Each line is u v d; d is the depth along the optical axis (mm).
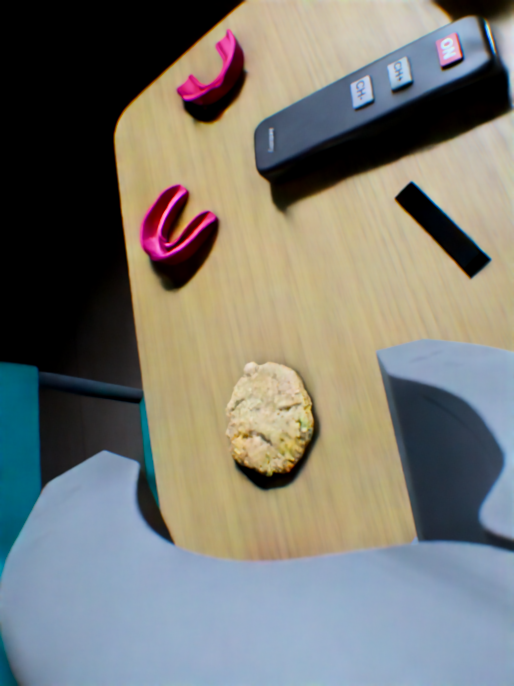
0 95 2763
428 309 334
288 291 399
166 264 484
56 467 1784
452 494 112
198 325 446
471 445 96
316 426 363
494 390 92
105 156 2002
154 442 448
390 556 66
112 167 1958
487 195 326
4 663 611
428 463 116
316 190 404
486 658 51
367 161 382
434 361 116
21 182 2369
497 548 65
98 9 2327
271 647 60
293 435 361
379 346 348
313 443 362
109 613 71
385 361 127
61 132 2252
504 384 93
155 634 66
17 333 2106
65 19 2510
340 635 58
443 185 344
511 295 306
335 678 54
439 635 55
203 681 58
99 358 1764
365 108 366
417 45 351
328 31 430
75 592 76
